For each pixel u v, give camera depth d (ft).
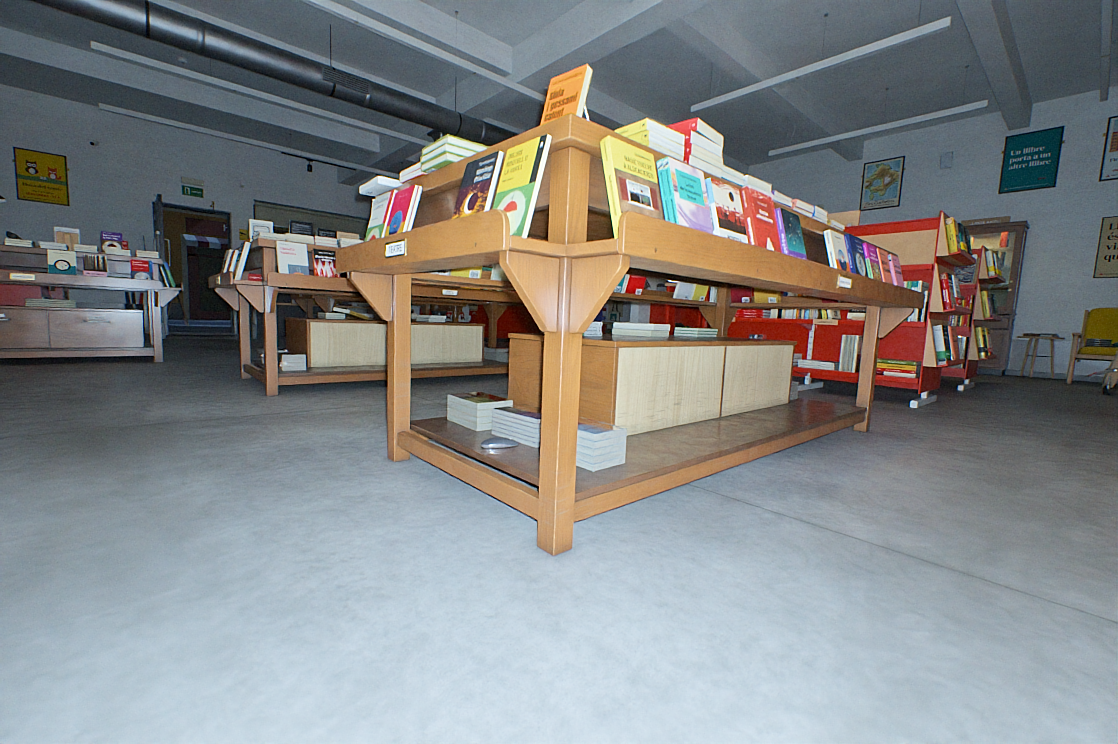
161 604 2.636
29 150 23.032
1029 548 3.770
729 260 3.457
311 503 4.092
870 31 15.817
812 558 3.464
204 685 2.086
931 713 2.091
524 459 4.209
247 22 16.689
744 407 6.963
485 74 16.474
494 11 15.553
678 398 5.811
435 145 4.041
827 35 16.123
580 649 2.409
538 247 2.904
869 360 7.776
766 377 7.332
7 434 5.796
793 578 3.176
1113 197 18.752
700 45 15.403
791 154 27.261
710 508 4.334
